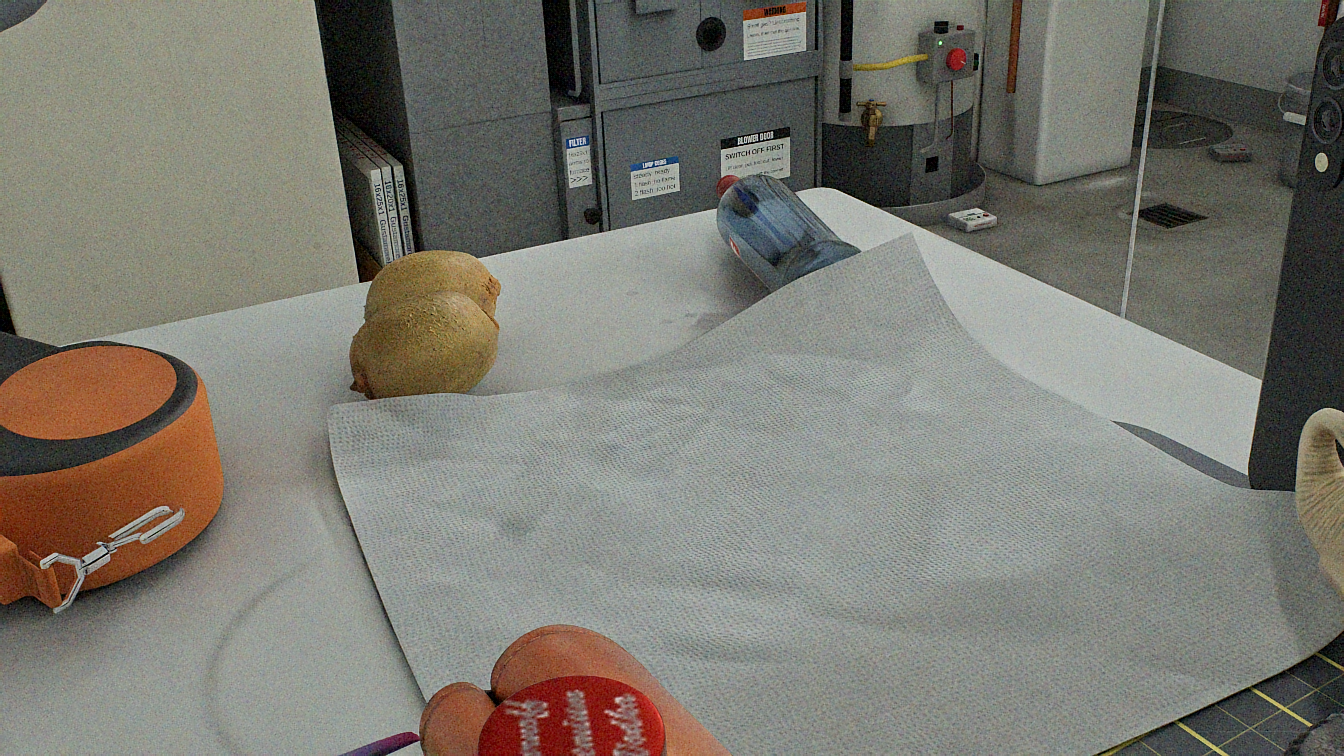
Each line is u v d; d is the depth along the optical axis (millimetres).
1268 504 378
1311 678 322
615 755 95
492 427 468
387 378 458
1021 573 367
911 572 370
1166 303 2646
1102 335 521
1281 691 318
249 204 2282
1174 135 3771
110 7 2063
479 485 431
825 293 510
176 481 391
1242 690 318
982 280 581
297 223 2335
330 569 393
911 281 518
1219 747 302
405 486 433
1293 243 359
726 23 2537
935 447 437
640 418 469
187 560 401
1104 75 3336
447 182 2445
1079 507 397
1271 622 340
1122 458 423
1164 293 2694
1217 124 3855
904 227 650
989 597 357
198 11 2125
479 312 478
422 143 2394
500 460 447
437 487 431
